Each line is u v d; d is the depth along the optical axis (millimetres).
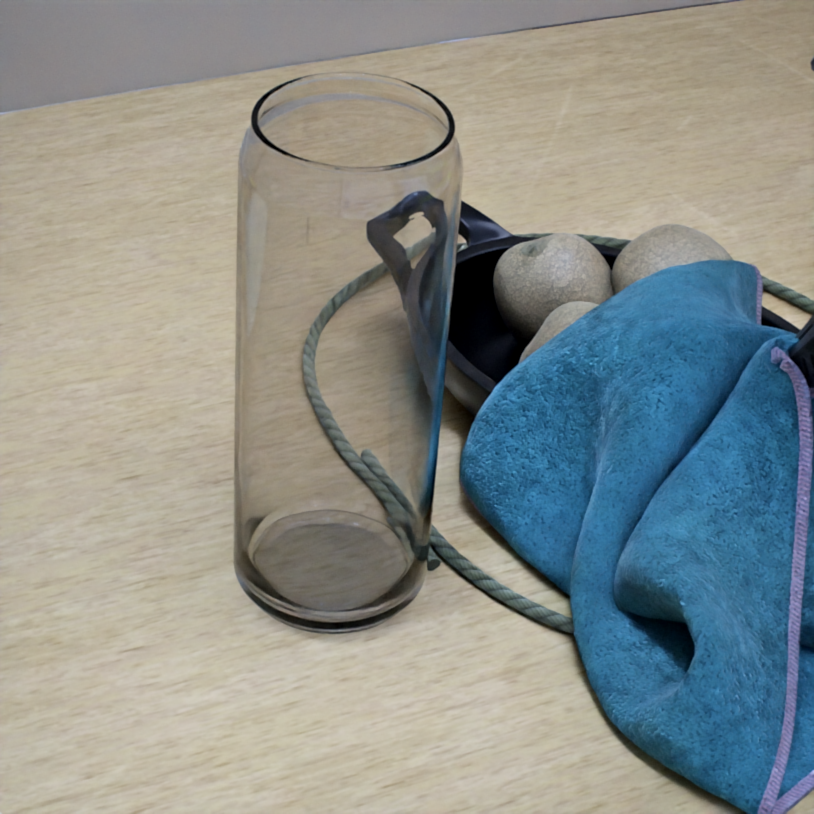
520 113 944
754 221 877
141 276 810
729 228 870
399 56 984
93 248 825
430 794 594
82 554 671
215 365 764
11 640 635
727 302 702
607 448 654
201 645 639
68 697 616
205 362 765
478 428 686
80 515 687
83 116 916
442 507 703
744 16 1051
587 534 646
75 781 588
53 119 912
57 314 785
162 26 924
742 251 856
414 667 638
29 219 841
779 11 1060
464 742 612
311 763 601
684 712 593
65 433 724
